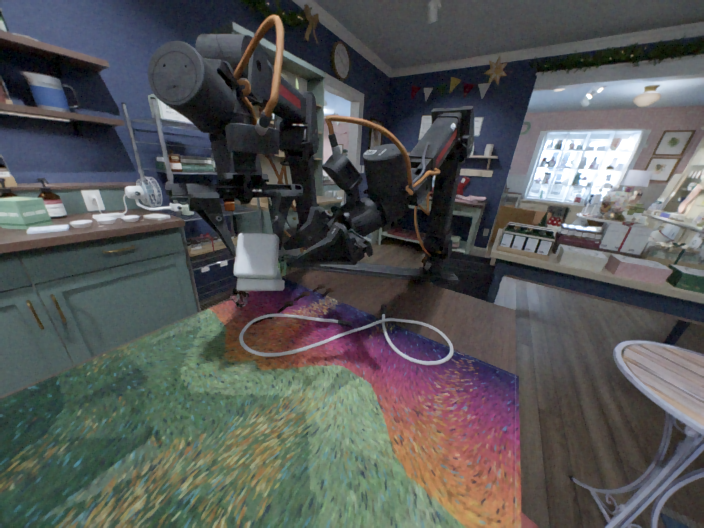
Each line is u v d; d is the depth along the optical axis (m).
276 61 0.207
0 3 1.069
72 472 0.258
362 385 0.383
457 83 3.399
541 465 1.114
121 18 1.369
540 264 1.440
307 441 0.301
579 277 1.404
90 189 1.335
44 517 0.226
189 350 0.428
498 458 0.297
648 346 0.797
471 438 0.318
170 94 0.239
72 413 0.315
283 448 0.292
